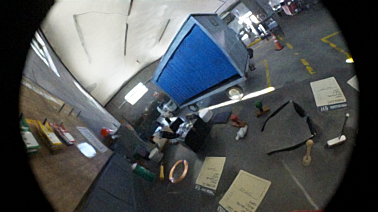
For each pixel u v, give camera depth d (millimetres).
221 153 363
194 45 1598
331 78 123
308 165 107
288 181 125
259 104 313
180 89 2810
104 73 4522
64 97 584
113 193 275
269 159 205
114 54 4164
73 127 406
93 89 4370
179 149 624
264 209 117
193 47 1637
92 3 1092
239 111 462
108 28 2463
